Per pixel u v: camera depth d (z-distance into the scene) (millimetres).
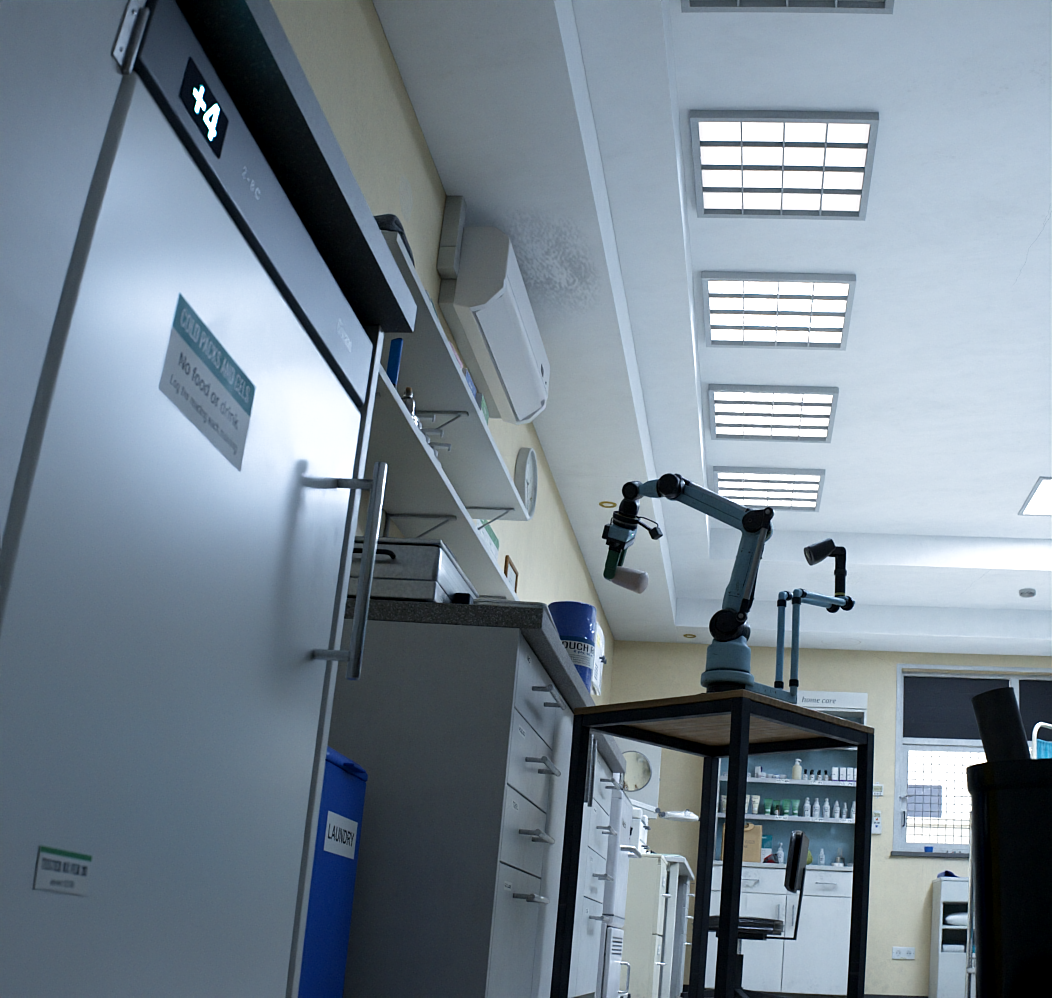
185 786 855
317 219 1098
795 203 4477
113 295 737
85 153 693
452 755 2240
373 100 3152
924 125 3968
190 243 839
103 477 735
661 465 6474
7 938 629
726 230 4710
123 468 760
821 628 8535
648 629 8851
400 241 2684
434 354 3165
